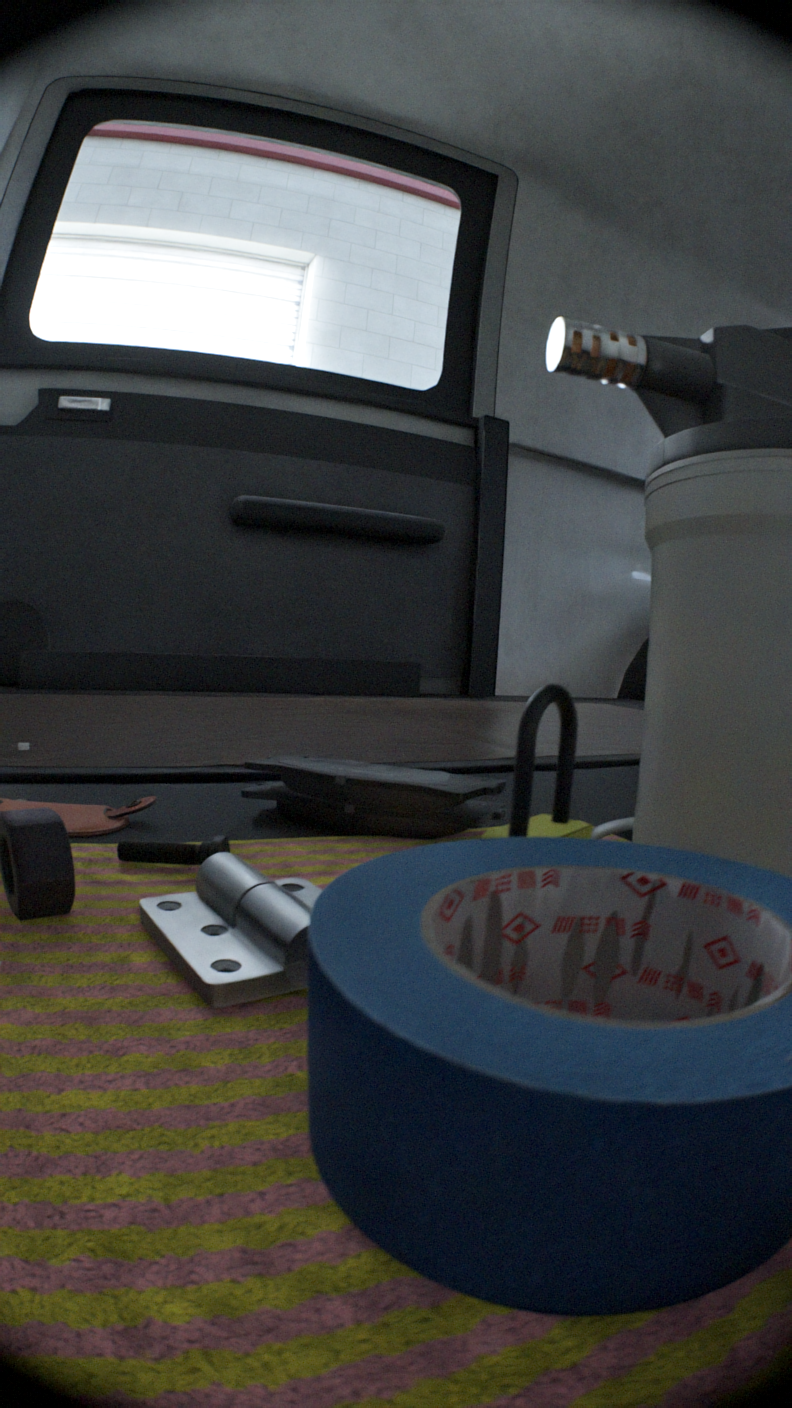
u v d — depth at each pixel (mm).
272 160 4083
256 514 1246
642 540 1968
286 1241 93
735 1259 74
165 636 1254
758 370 278
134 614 1221
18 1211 84
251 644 1334
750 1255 75
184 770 511
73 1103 122
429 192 4607
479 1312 78
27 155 921
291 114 1146
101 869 273
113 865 280
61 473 1117
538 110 1174
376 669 1406
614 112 1140
